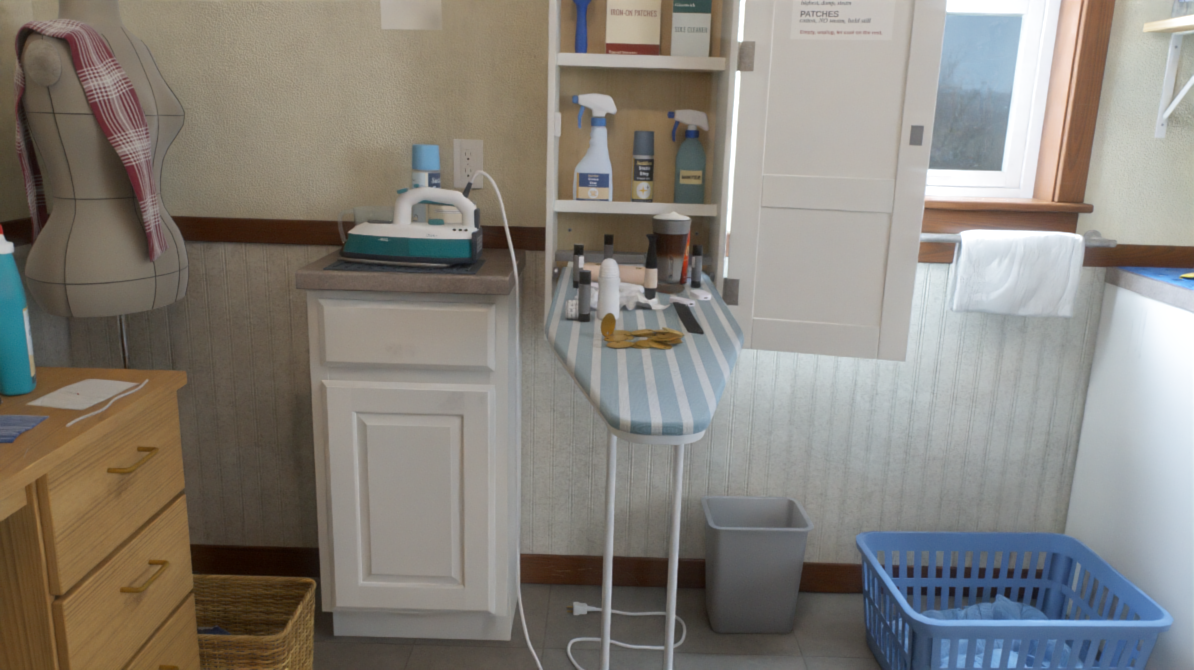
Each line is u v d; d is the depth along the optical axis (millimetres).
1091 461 2231
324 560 2010
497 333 1883
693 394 1129
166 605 1575
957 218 2157
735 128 2124
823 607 2328
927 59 1800
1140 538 2023
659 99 2102
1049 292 2106
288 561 2387
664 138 2123
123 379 1537
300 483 2347
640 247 2185
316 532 2380
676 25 1994
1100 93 2083
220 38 2085
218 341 2257
